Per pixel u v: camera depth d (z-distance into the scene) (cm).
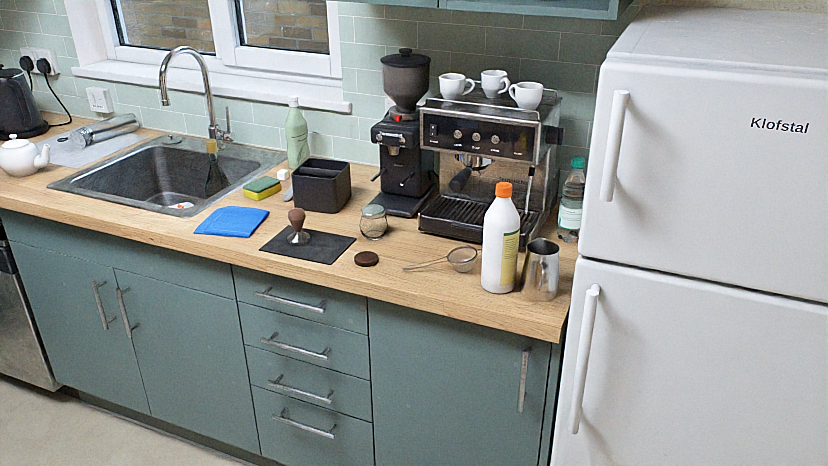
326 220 174.4
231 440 203.7
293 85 217.8
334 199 175.4
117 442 226.4
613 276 121.3
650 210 113.0
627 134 108.9
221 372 190.5
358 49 192.3
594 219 117.8
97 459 219.8
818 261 105.6
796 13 140.8
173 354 196.1
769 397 119.4
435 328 150.5
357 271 151.4
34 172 203.0
